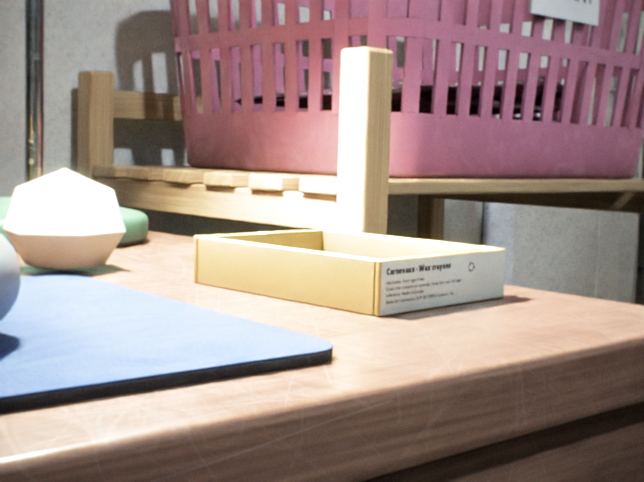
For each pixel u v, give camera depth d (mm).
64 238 460
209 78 775
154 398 245
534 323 371
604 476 365
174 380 258
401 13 1034
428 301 395
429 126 671
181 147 940
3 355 271
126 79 894
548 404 316
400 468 272
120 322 326
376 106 586
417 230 1146
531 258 3179
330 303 392
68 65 854
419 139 669
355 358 299
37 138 652
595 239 3352
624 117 914
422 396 274
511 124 733
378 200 594
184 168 789
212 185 705
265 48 720
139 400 243
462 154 700
